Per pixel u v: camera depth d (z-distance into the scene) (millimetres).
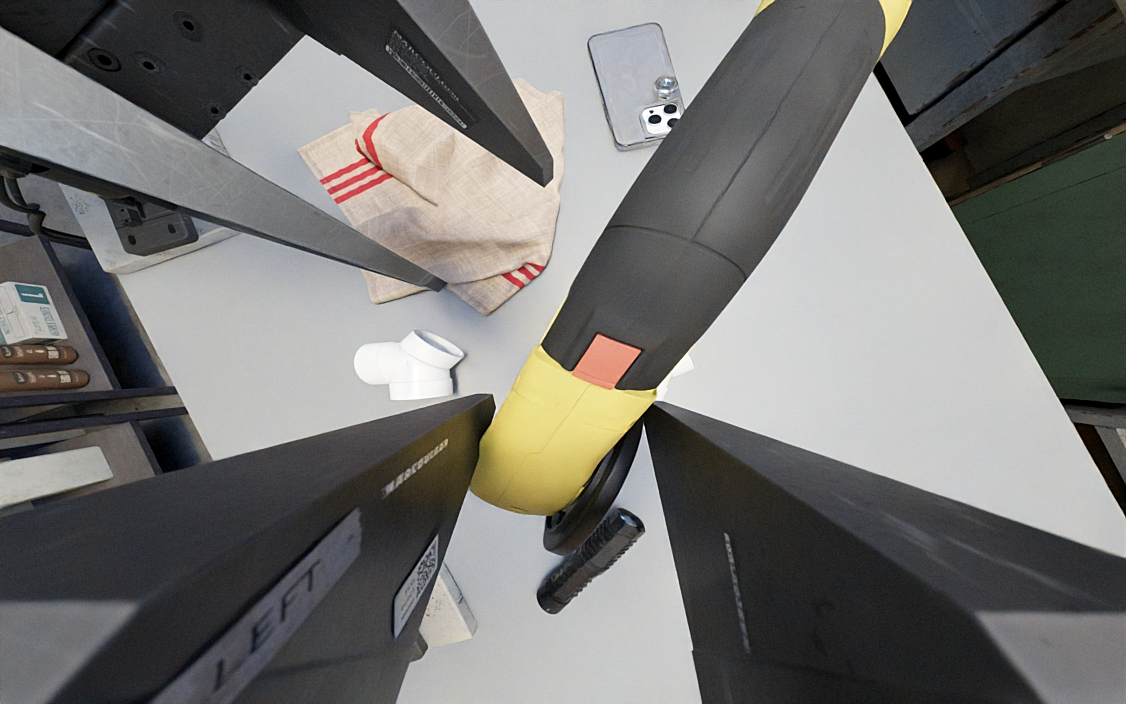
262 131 349
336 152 343
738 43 78
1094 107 667
